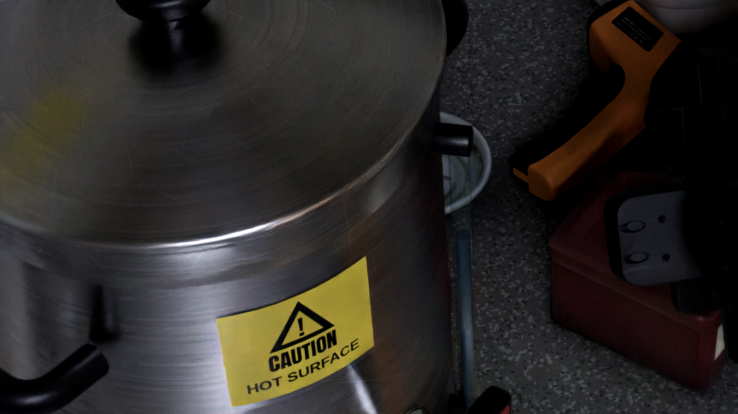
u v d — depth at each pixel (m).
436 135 1.014
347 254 0.978
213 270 0.947
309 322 0.993
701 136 1.181
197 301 0.960
